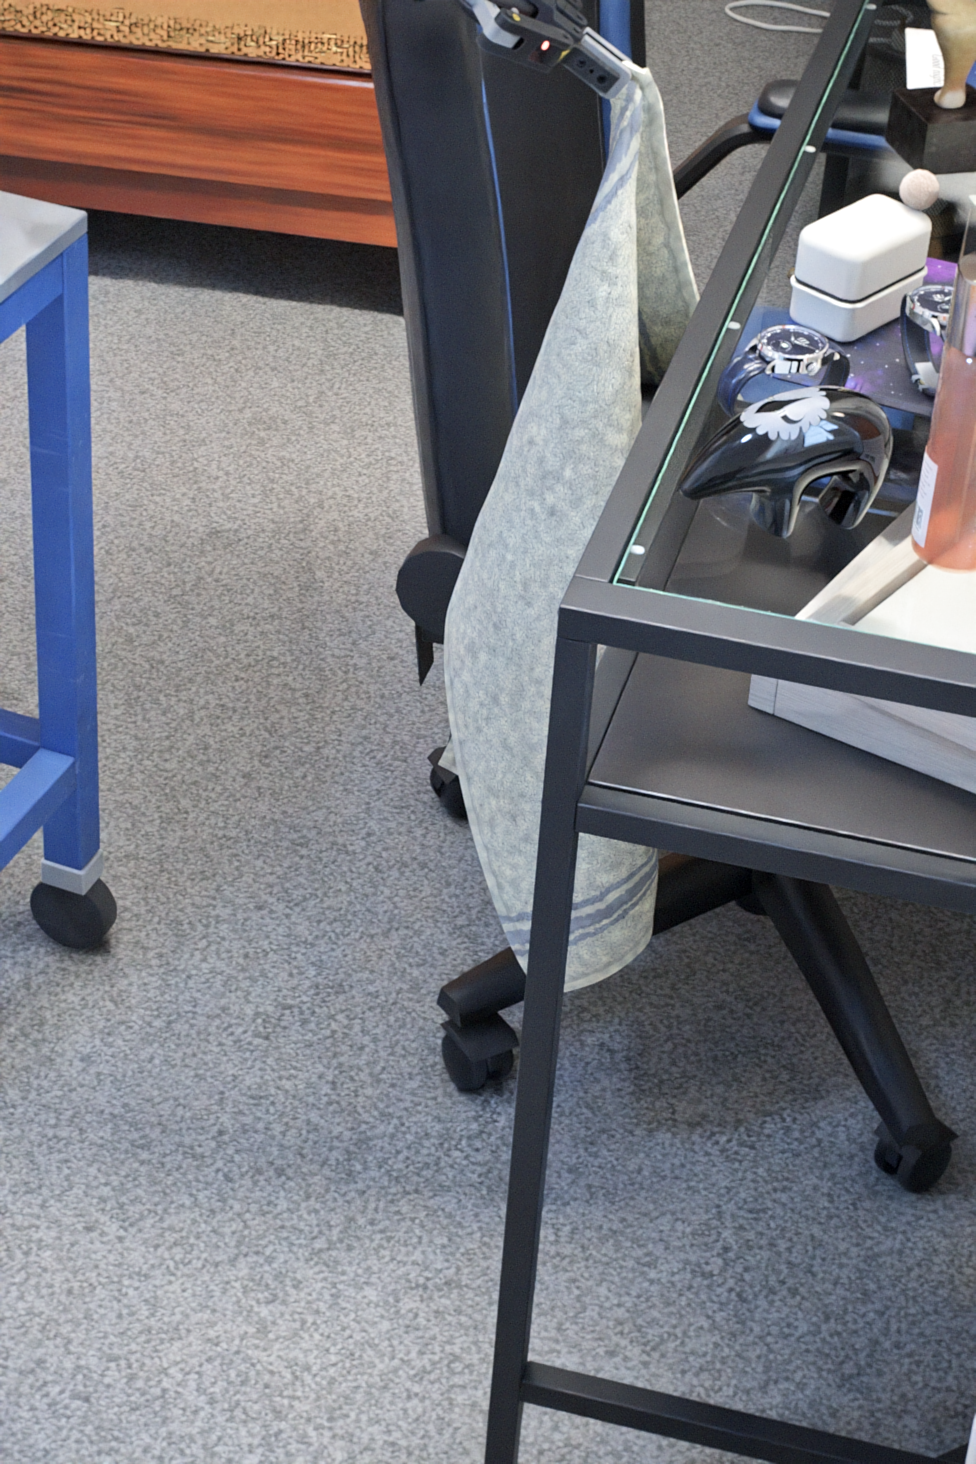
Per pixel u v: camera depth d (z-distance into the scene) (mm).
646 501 1683
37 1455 2038
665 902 2399
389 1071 2375
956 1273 2232
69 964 2458
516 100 2131
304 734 2741
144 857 2579
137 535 3001
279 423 3201
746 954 2521
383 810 2654
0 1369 2098
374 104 3188
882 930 2559
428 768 2710
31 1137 2290
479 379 2022
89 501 2239
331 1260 2203
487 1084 2370
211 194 3296
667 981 2486
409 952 2497
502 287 1991
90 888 2437
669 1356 2147
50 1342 2122
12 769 2670
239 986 2448
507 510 1979
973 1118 2372
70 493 2206
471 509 2083
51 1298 2156
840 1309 2194
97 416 3190
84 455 2209
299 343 3350
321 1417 2081
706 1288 2203
